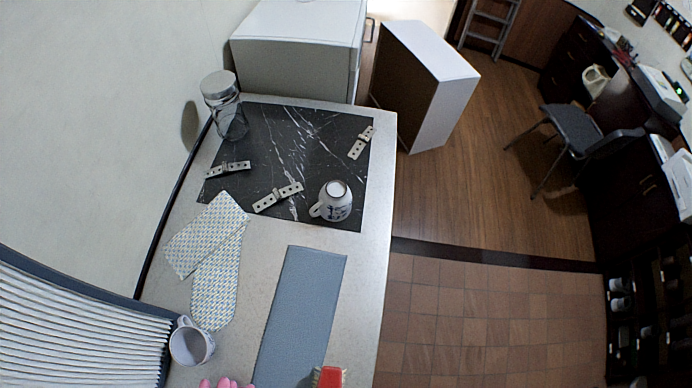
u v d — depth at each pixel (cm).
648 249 89.3
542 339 112.2
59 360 17.9
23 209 18.6
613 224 119.0
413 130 155.2
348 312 41.7
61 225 24.5
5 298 13.2
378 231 48.4
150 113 39.2
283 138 57.6
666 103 73.8
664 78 77.4
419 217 148.2
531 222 146.9
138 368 29.5
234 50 58.1
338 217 47.4
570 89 165.4
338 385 31.3
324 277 43.4
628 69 103.0
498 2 184.9
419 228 145.1
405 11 270.8
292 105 62.8
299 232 48.0
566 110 135.4
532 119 192.7
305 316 40.3
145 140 39.4
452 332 118.3
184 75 46.0
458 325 119.8
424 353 113.9
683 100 65.7
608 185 127.4
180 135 49.6
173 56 41.1
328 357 38.2
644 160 95.0
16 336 13.6
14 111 15.7
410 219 147.5
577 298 121.4
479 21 208.4
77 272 27.3
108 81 28.4
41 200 21.1
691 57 56.6
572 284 126.0
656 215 83.2
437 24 259.8
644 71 85.5
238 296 42.4
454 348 114.3
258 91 69.1
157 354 33.9
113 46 27.3
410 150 164.0
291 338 38.6
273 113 61.1
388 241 47.5
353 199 51.0
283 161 54.8
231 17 56.9
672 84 72.7
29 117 17.8
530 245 139.6
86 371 20.9
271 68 61.8
